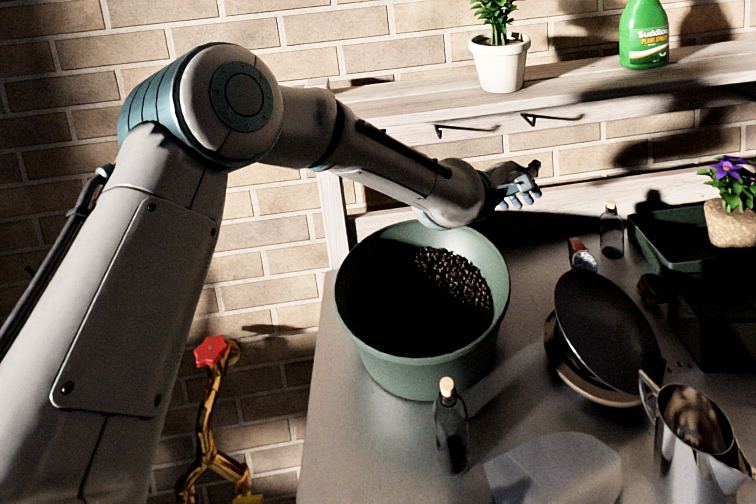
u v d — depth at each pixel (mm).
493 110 663
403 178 452
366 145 415
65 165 816
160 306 224
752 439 499
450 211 505
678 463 429
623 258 766
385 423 547
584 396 540
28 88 788
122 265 220
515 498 461
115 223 233
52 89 792
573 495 458
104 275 215
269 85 329
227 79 300
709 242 780
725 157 754
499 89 693
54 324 200
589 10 846
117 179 254
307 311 903
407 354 581
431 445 519
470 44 703
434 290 682
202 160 278
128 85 801
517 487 468
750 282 697
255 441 942
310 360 921
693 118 901
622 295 626
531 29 843
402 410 559
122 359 202
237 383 916
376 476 496
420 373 540
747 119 911
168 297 228
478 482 482
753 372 567
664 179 841
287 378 924
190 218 254
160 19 787
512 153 882
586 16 848
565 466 478
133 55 793
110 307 208
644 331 589
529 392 566
